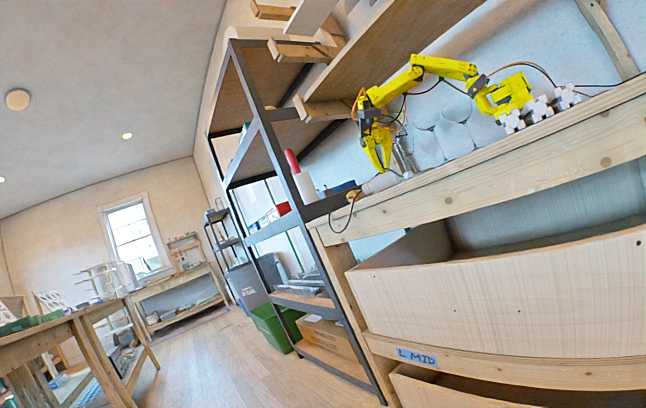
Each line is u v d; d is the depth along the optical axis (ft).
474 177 1.068
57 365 8.150
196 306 12.545
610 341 0.607
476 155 1.005
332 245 2.378
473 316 1.265
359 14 3.140
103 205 12.372
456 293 1.331
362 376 3.140
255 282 7.400
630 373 0.485
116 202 12.882
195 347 7.895
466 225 2.862
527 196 2.156
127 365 4.810
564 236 1.826
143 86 7.966
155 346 9.428
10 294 7.366
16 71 3.478
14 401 1.828
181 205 15.140
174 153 14.699
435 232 2.970
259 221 4.480
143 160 13.376
